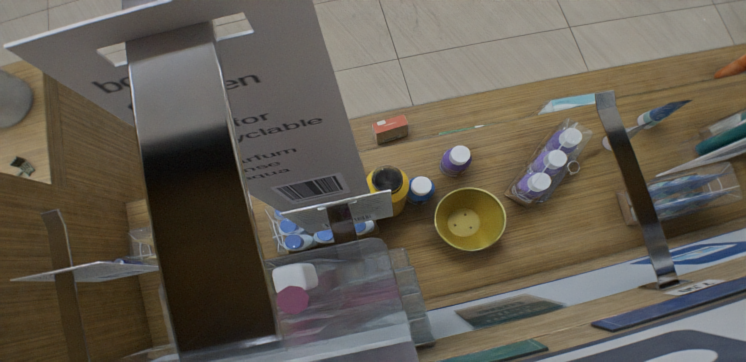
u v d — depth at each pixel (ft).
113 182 2.811
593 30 5.508
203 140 0.276
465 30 5.525
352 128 3.707
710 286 1.059
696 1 5.594
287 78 0.400
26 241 1.694
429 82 5.394
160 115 0.280
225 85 0.287
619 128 1.289
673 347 0.697
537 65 5.420
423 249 2.490
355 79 5.416
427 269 2.468
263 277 0.260
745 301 0.831
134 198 3.031
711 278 1.139
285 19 0.312
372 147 3.673
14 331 1.495
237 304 0.256
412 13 5.581
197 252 0.263
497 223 2.360
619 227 2.494
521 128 2.616
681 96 2.644
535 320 1.223
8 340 1.455
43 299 1.694
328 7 5.621
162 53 0.289
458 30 5.526
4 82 2.314
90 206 2.212
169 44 0.290
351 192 0.952
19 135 2.249
